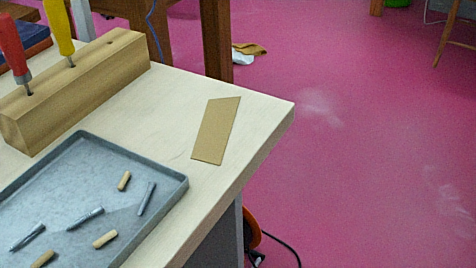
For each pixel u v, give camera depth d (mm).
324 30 2532
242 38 2471
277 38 2459
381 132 1752
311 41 2419
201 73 2171
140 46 703
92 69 621
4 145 590
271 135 595
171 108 648
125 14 967
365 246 1307
